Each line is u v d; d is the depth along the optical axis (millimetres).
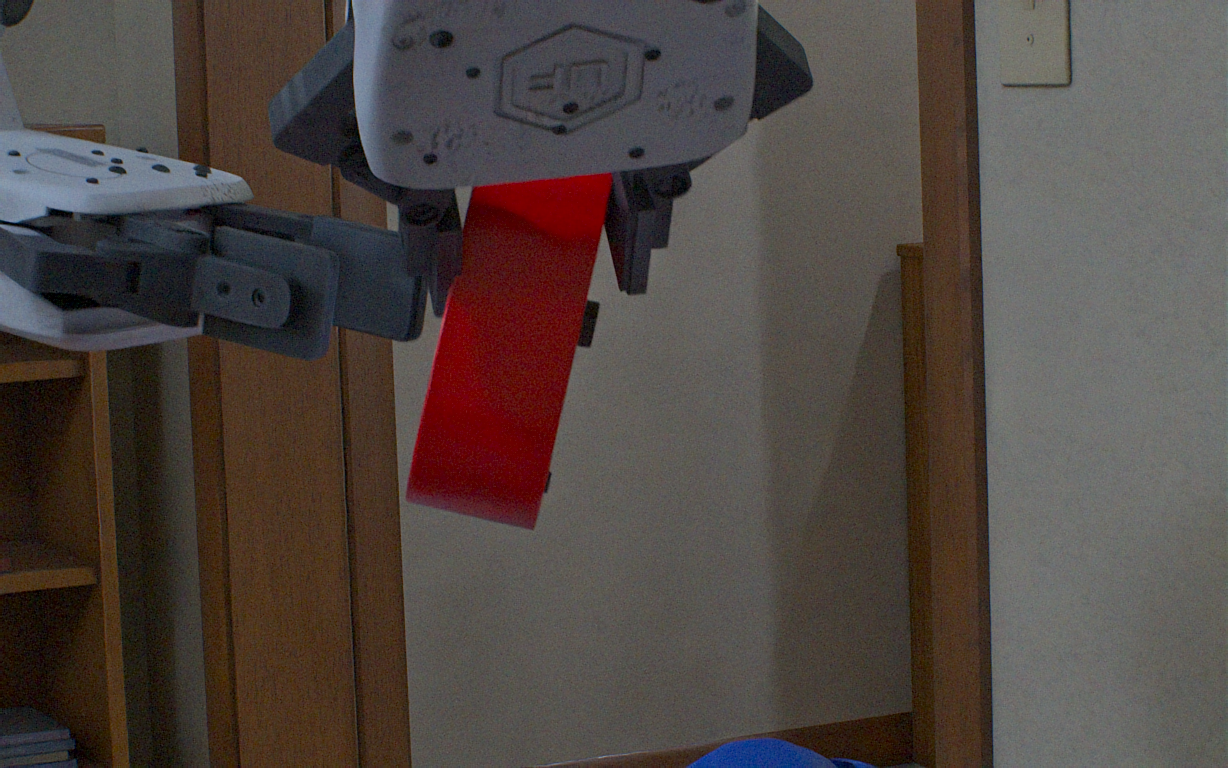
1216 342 1775
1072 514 1913
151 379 3403
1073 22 1872
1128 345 1850
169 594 3407
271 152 3215
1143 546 1852
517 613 5100
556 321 897
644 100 828
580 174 848
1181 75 1784
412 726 5034
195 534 3317
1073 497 1911
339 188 3537
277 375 3236
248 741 3252
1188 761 1828
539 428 897
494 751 5100
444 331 896
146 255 945
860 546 5370
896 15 5324
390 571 3601
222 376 3210
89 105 3417
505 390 896
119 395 3457
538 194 900
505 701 5102
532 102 822
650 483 5187
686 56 818
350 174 861
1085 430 1895
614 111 830
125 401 3460
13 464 3387
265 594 3248
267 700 3258
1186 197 1789
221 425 3220
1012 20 1918
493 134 828
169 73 3278
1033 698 1965
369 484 3579
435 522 5026
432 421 897
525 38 800
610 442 5150
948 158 1979
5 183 964
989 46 1952
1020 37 1912
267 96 3209
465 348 896
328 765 3293
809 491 5319
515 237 896
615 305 5135
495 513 917
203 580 3266
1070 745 1933
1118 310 1856
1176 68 1787
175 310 953
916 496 5357
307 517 3262
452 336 896
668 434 5195
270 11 3203
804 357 5295
